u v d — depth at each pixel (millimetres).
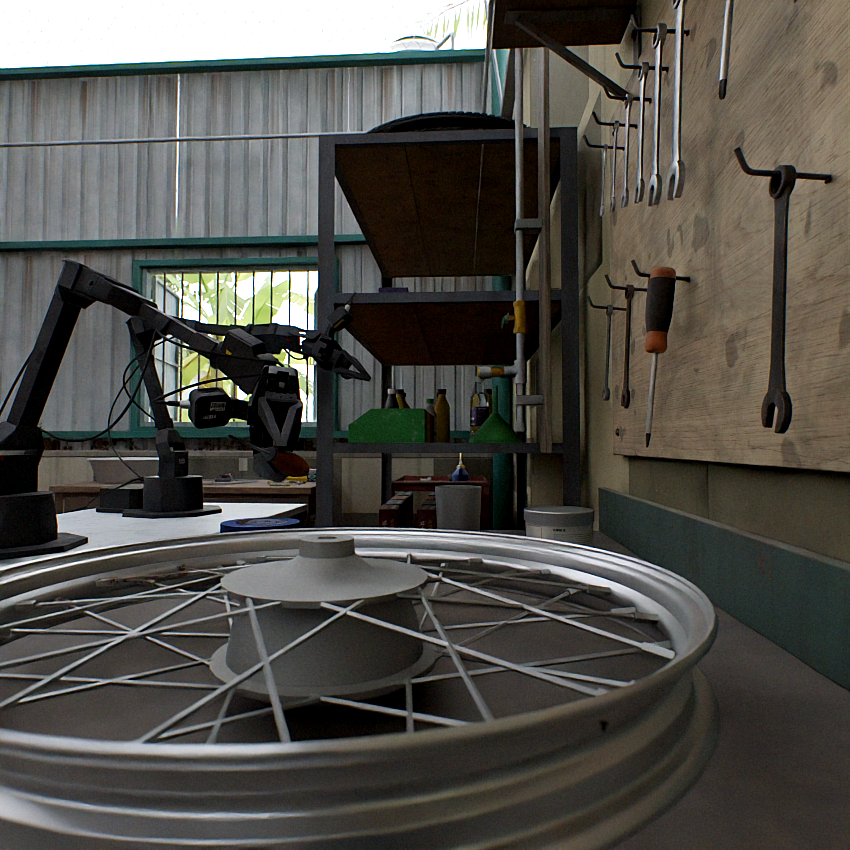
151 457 3674
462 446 1468
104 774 188
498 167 1651
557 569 518
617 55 836
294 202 3915
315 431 3773
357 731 349
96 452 3854
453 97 3873
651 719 259
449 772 197
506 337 2004
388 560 450
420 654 386
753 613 535
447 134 1499
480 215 1999
